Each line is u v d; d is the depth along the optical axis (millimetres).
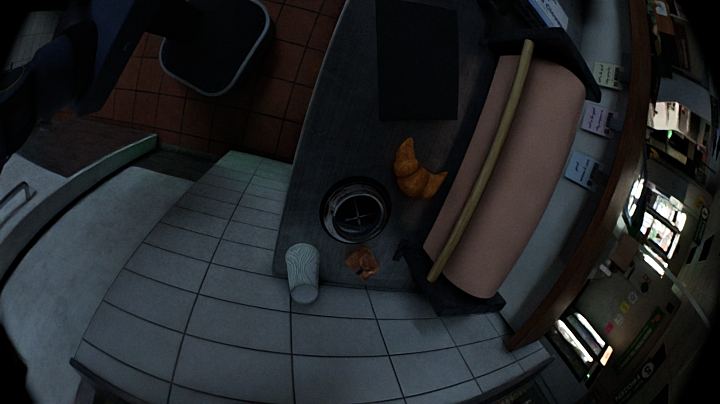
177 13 520
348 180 446
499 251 385
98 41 154
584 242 369
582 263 380
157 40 799
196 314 344
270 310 433
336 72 372
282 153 1281
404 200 509
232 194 784
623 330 2356
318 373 344
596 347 2608
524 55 292
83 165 473
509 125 337
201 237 530
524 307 565
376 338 459
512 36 315
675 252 2064
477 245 407
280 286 504
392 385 359
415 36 357
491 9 342
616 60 295
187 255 456
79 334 182
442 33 360
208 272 446
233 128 1156
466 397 351
